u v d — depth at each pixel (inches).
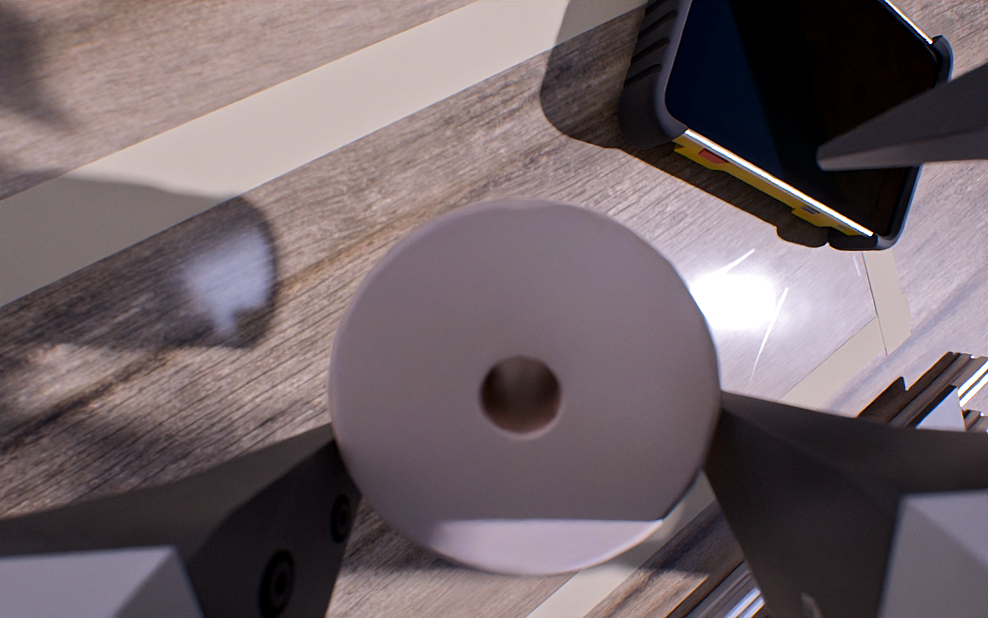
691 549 12.65
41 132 6.52
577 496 3.18
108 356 7.19
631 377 3.03
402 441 3.15
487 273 2.95
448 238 2.90
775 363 12.75
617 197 10.11
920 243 14.32
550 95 9.19
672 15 8.37
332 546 3.04
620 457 3.12
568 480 3.17
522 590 10.77
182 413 7.68
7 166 6.44
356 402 3.10
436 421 3.14
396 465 3.17
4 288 6.62
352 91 7.88
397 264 2.94
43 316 6.83
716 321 11.72
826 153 3.11
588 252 2.89
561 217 2.86
